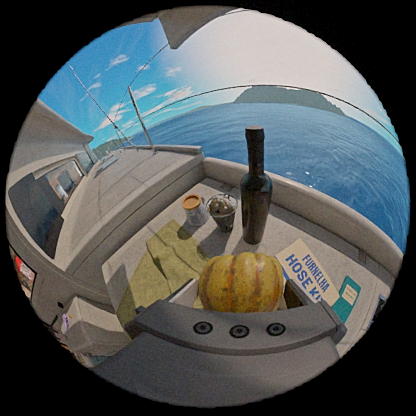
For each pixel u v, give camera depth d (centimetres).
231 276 8.9
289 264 22.0
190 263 37.2
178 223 50.4
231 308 7.4
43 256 16.5
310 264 20.0
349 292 12.5
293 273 20.3
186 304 8.3
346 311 8.9
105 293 50.0
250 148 18.3
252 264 9.2
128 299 30.1
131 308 27.6
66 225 50.3
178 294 7.8
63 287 24.9
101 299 47.9
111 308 52.6
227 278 8.9
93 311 34.6
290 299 6.8
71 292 29.4
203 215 46.2
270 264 9.2
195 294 10.3
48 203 34.7
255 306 7.0
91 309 34.4
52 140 44.1
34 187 19.8
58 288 21.4
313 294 15.1
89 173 178.3
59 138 60.4
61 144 71.5
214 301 8.2
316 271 18.2
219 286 8.7
